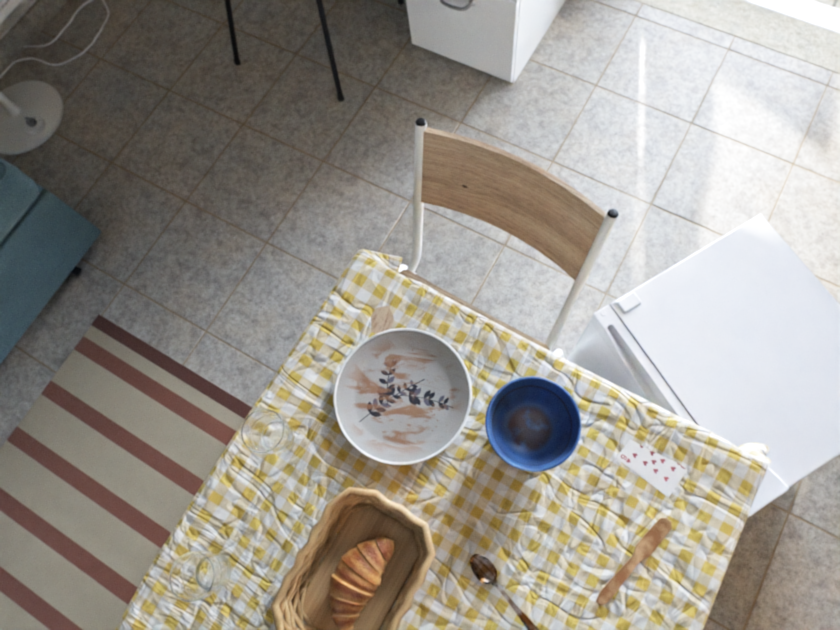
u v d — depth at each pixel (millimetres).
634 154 1808
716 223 1717
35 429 1668
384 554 749
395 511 751
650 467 803
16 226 1548
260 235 1816
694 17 1955
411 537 791
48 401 1692
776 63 1875
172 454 1617
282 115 1951
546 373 852
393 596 769
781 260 1170
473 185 1007
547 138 1848
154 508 1574
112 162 1946
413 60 1982
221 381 1678
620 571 761
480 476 817
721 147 1794
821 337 1116
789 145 1779
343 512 790
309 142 1909
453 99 1920
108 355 1723
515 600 764
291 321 1719
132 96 2025
